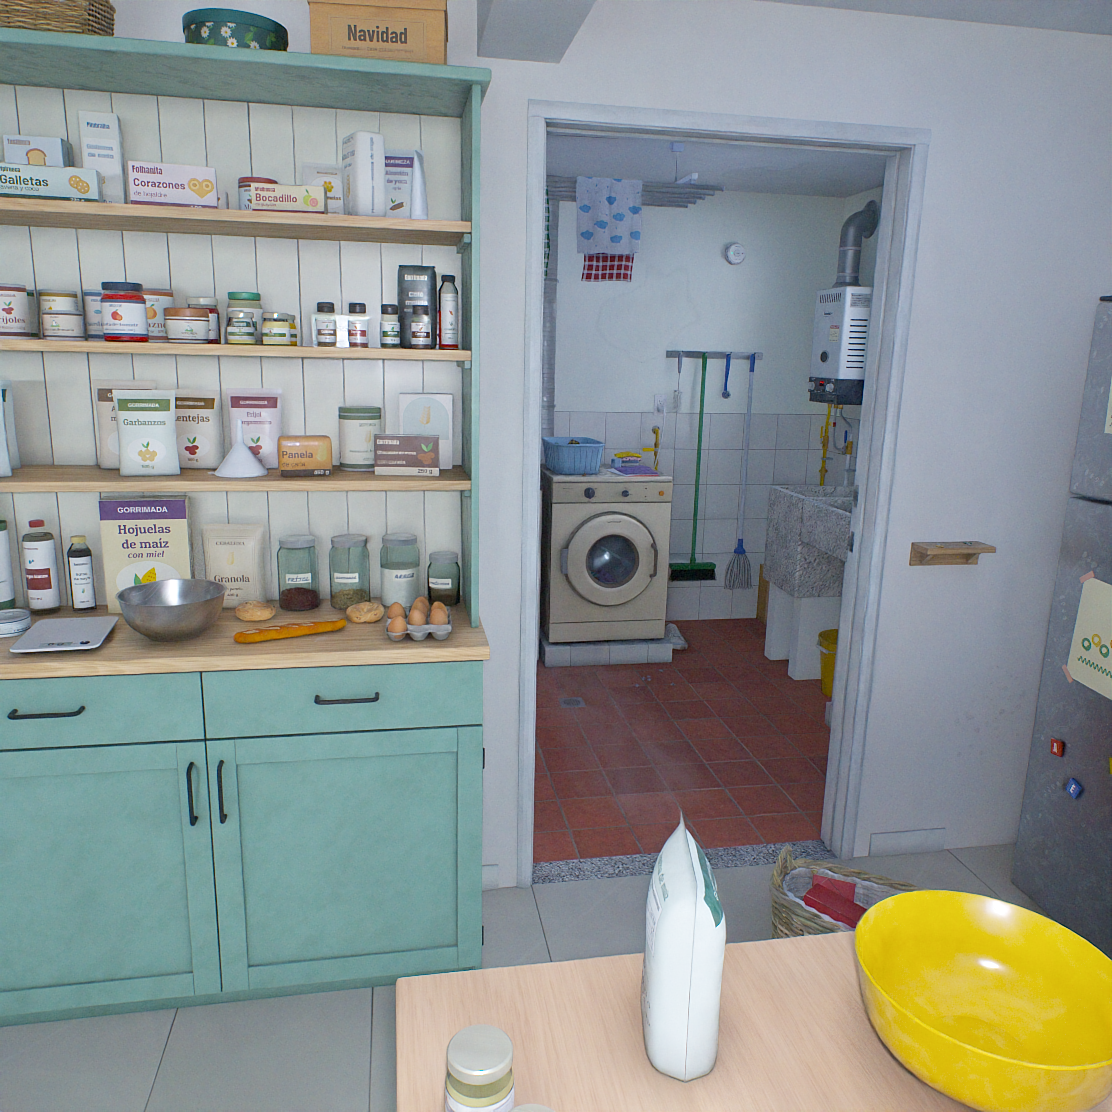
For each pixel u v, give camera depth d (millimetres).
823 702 4095
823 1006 911
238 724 1929
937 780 2829
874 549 2596
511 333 2284
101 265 2060
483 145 2174
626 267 3678
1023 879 2589
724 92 2250
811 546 4211
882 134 2331
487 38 1997
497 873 2603
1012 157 2425
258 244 2110
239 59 1744
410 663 1970
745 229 4857
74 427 2124
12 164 1780
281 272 2133
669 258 4816
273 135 2066
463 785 2056
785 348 5045
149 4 1985
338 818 2027
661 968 804
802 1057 844
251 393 2123
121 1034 2041
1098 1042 822
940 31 2315
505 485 2368
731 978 948
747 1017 893
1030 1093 722
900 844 2842
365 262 2162
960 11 2256
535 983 933
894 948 926
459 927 2135
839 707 2780
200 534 2231
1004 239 2472
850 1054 849
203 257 2095
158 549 2152
